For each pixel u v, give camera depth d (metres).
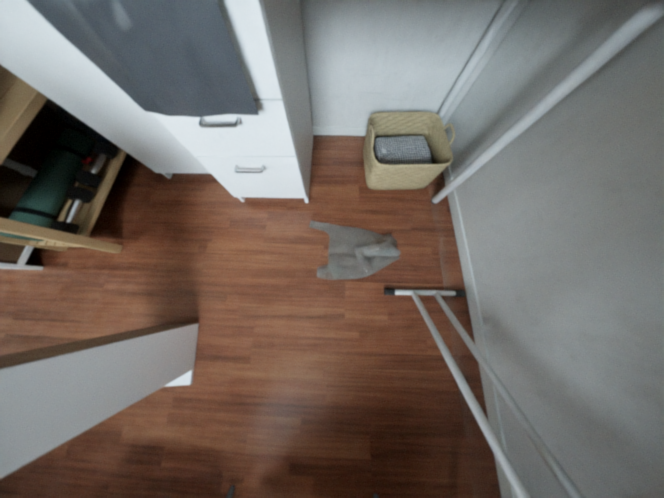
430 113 0.876
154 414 0.695
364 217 0.945
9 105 0.590
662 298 0.328
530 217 0.567
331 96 0.900
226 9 0.287
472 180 0.815
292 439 0.669
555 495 0.471
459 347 0.757
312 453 0.655
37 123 0.855
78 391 0.394
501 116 0.673
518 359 0.588
